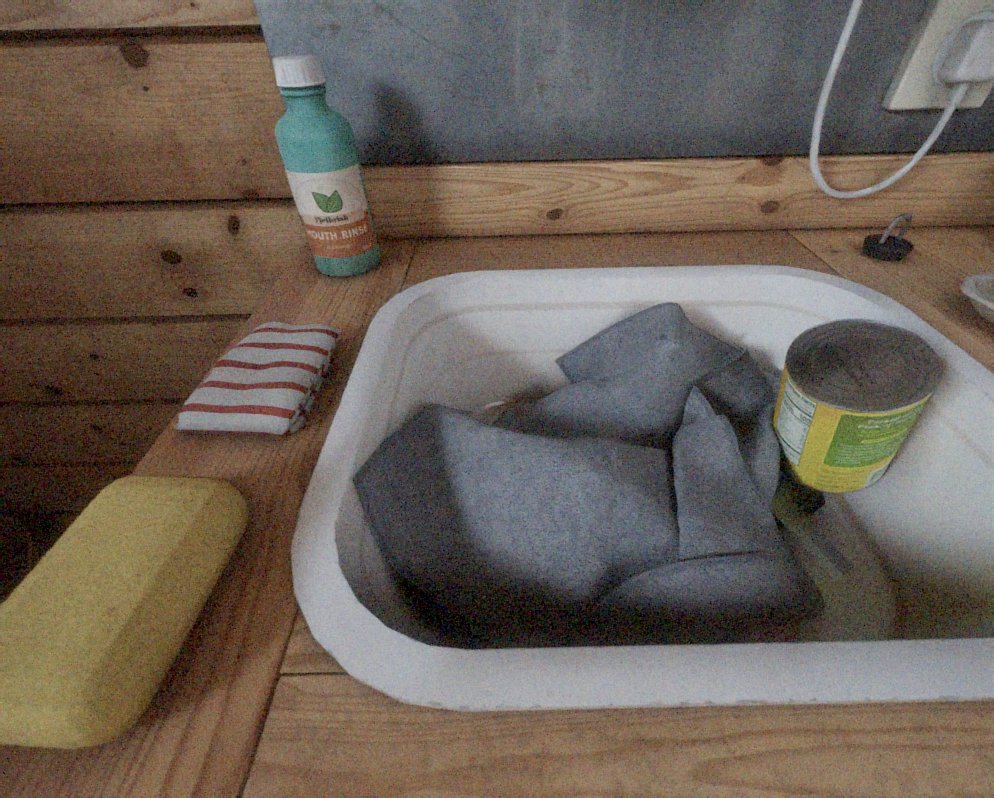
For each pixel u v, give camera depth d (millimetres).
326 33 369
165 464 250
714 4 360
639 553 249
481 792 145
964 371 292
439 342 400
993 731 155
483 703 160
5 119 424
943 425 297
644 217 464
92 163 450
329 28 367
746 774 147
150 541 174
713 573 225
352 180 370
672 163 431
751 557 234
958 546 279
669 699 160
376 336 333
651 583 227
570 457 253
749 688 162
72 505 840
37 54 391
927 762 149
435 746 154
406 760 151
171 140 437
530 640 233
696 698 160
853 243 449
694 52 381
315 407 283
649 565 250
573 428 362
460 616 242
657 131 420
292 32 368
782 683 163
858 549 335
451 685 164
